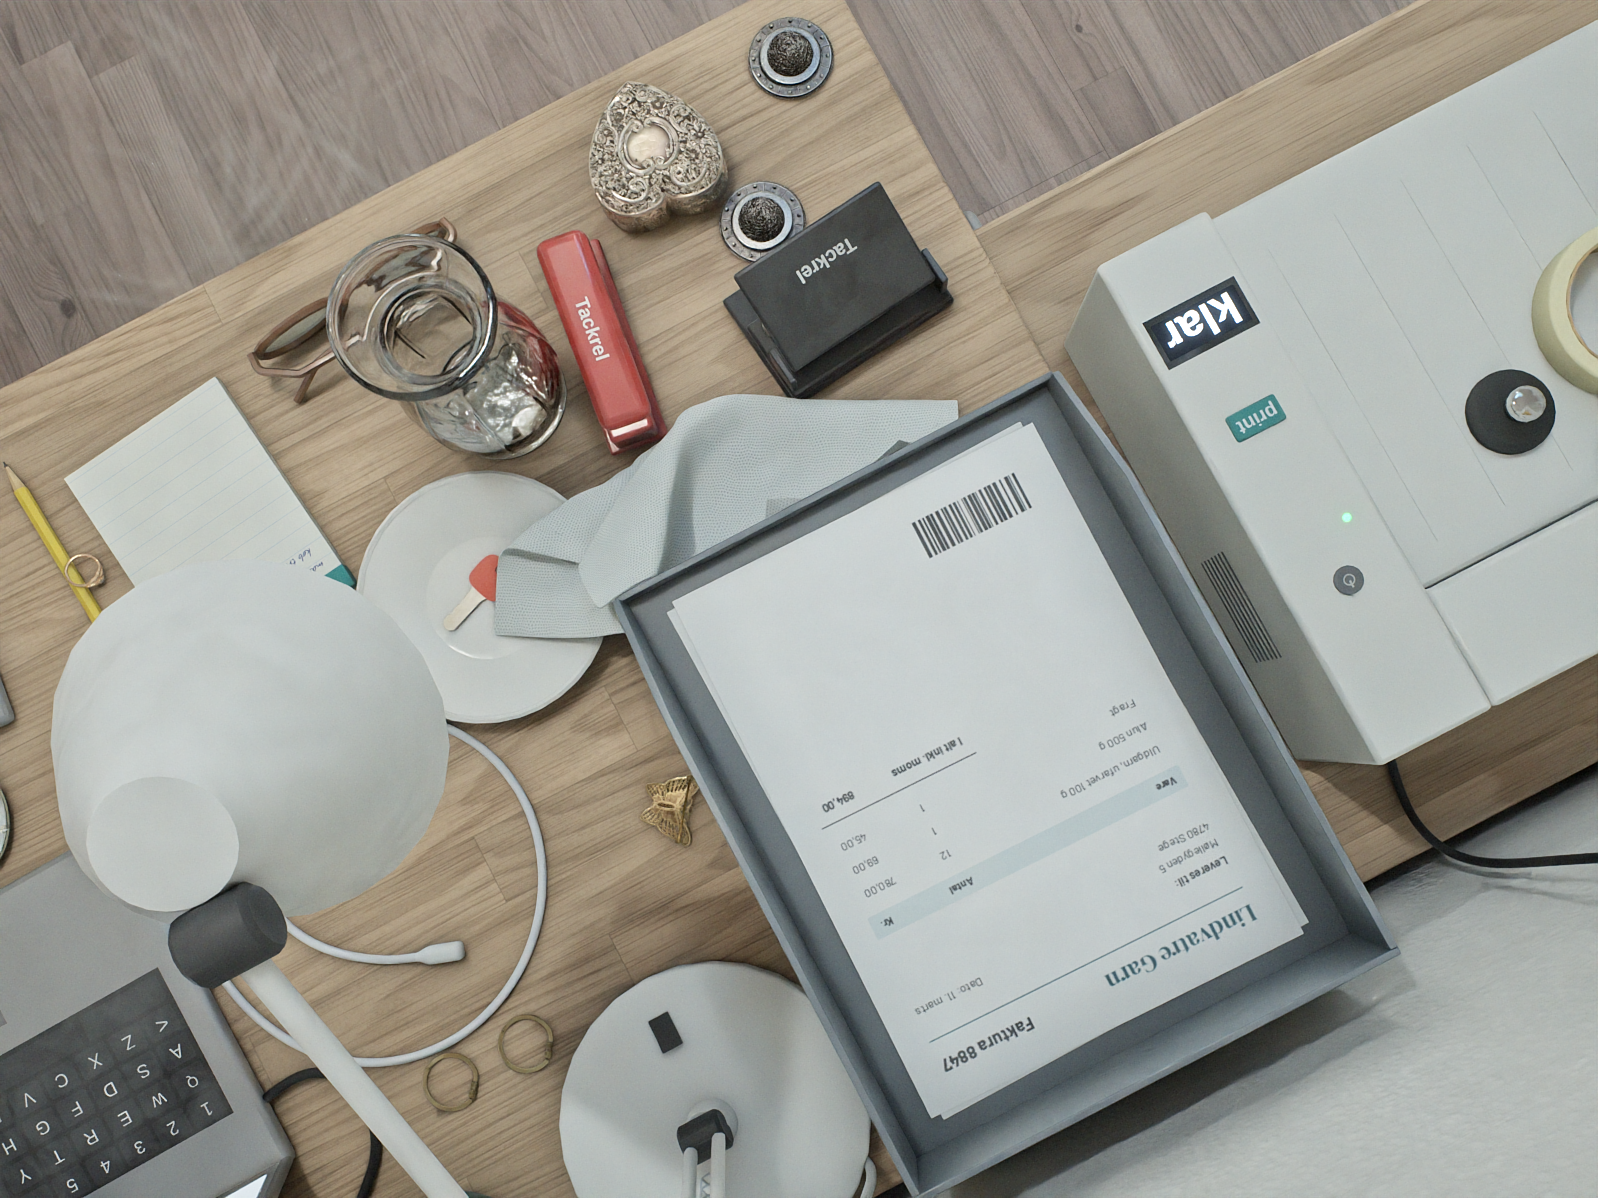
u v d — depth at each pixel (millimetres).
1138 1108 767
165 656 414
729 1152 775
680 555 808
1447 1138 560
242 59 1634
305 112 1626
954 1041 734
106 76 1638
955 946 737
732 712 750
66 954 810
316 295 845
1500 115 814
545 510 816
